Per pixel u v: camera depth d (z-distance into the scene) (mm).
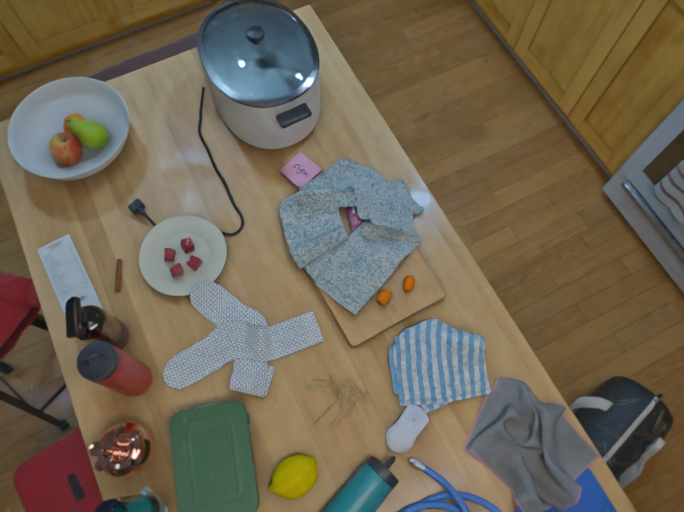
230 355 1188
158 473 1107
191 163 1376
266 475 1106
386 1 2790
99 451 959
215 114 1431
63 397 2057
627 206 2238
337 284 1211
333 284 1214
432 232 1306
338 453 1122
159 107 1438
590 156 2452
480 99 2566
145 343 1206
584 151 2461
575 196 2377
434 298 1222
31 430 2012
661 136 1920
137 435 1072
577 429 1140
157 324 1222
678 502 1927
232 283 1258
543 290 2217
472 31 2718
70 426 2018
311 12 1560
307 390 1169
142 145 1395
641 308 2190
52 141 1298
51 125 1377
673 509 1919
